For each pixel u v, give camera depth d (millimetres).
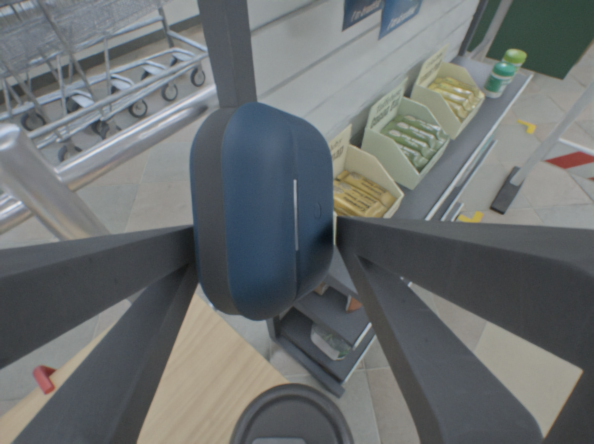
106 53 1561
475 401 53
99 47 2326
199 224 71
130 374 57
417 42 686
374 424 974
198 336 396
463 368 57
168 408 348
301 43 387
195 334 398
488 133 746
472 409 51
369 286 75
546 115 1968
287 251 74
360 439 950
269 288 71
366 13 353
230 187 66
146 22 2107
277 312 78
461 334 1141
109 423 50
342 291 539
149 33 2541
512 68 795
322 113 523
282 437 195
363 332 686
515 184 1518
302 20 367
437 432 51
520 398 1013
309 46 403
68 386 56
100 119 1665
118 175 1649
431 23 707
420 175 619
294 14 358
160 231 71
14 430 336
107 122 1691
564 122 1235
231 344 390
